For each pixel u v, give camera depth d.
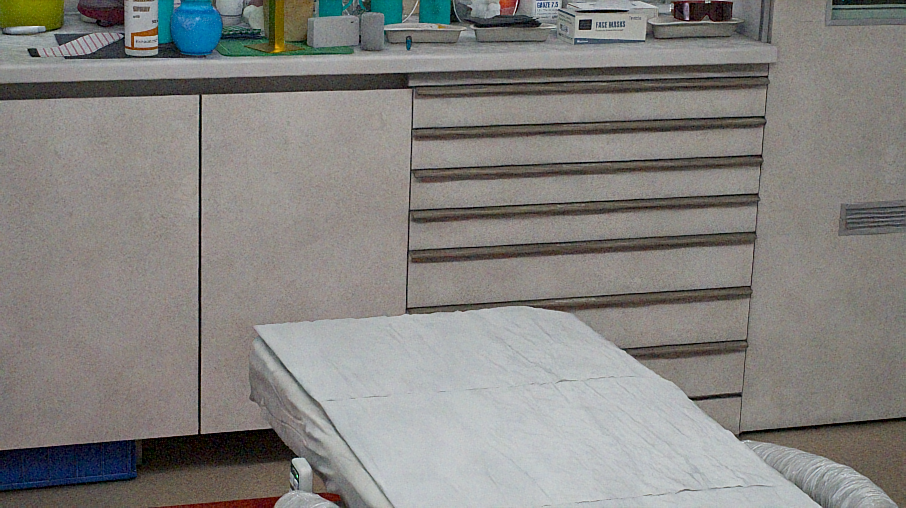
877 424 5.250
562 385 3.350
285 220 4.581
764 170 4.940
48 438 4.547
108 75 4.333
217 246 4.547
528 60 4.626
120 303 4.513
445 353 3.513
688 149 4.850
